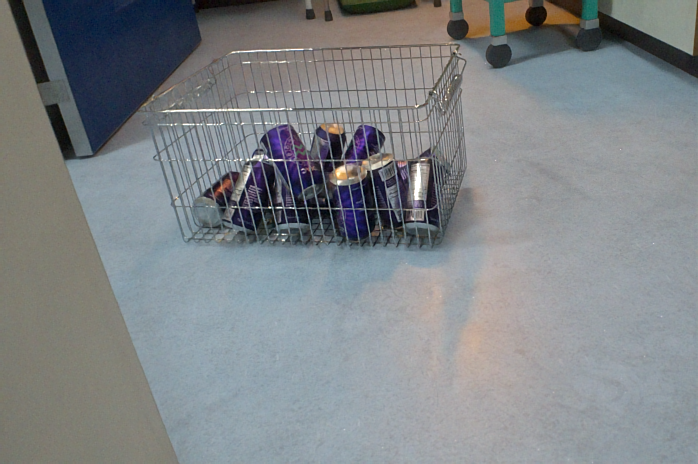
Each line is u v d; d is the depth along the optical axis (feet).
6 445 0.817
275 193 3.548
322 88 6.012
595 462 2.136
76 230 1.144
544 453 2.187
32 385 0.907
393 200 3.445
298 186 3.324
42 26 4.520
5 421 0.824
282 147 3.225
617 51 6.161
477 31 7.364
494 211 3.667
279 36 8.036
